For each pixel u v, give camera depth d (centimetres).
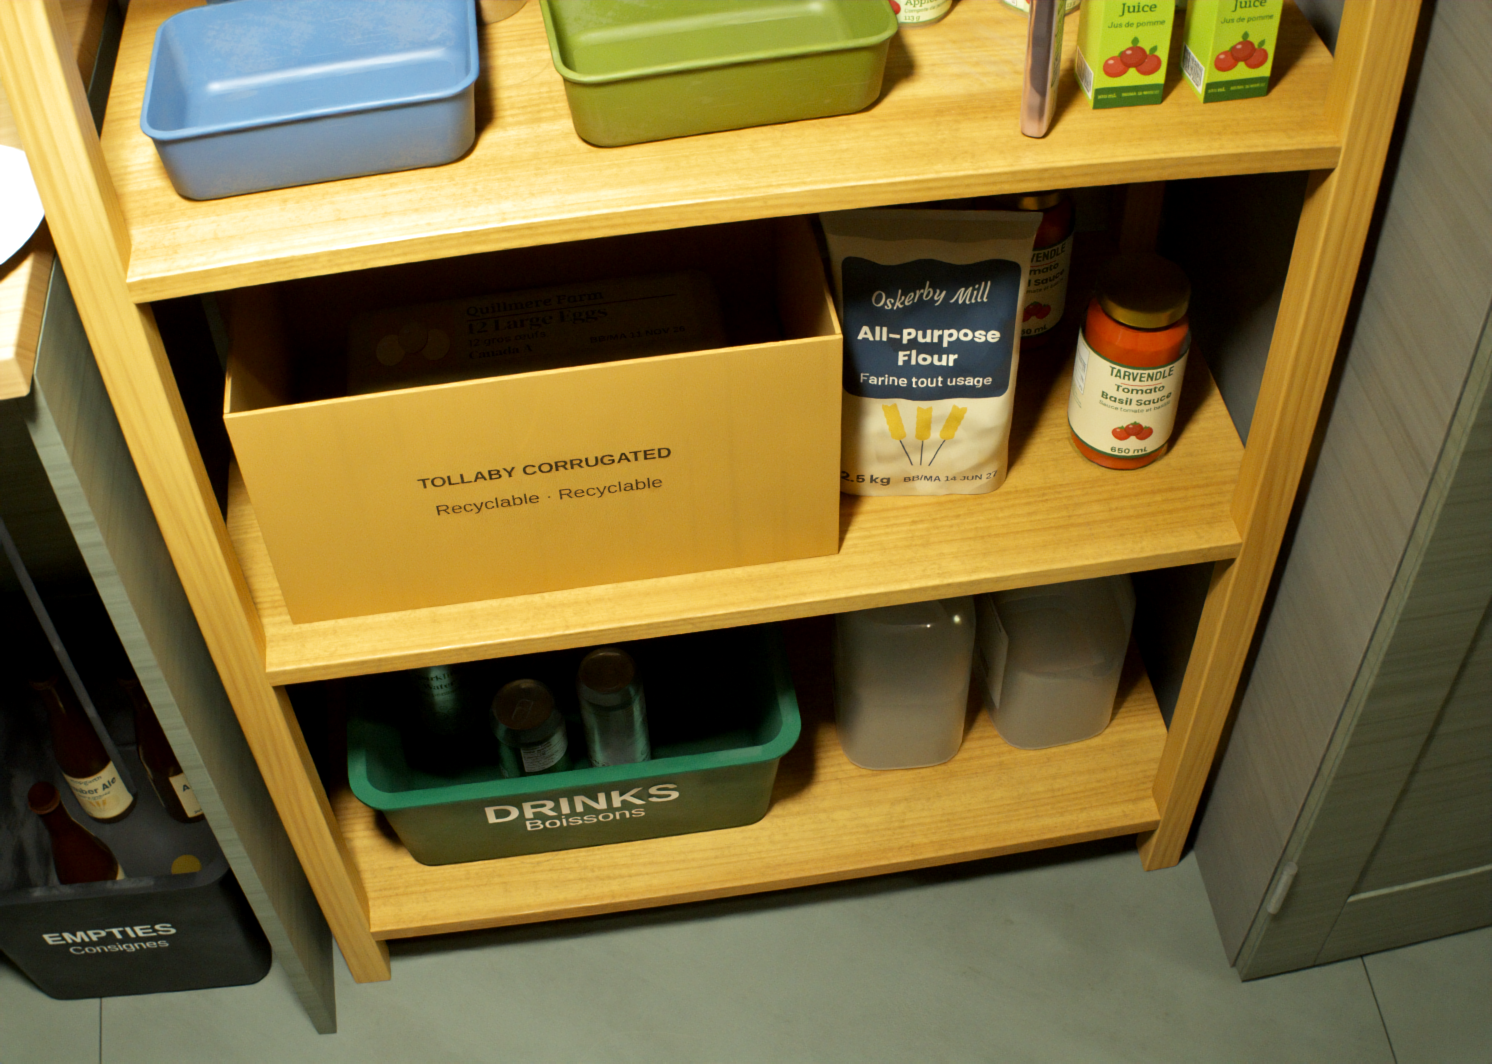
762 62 102.7
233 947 160.6
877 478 137.0
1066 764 170.5
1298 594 139.6
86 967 160.5
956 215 122.2
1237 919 163.4
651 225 104.0
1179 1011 164.2
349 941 161.3
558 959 169.6
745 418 123.1
